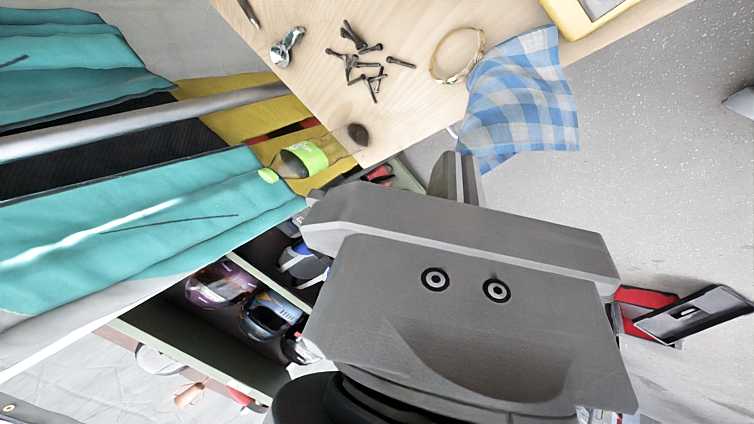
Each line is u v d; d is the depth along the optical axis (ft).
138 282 1.177
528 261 0.223
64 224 1.135
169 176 1.359
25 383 2.786
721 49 1.875
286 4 0.982
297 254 3.630
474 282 0.206
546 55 0.631
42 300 1.009
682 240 3.126
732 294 3.265
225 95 1.336
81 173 1.304
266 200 1.544
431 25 0.746
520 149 0.484
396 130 1.175
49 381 2.874
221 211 1.398
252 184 1.494
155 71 2.240
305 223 0.248
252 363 3.388
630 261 3.815
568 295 0.214
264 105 2.350
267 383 3.139
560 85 0.626
